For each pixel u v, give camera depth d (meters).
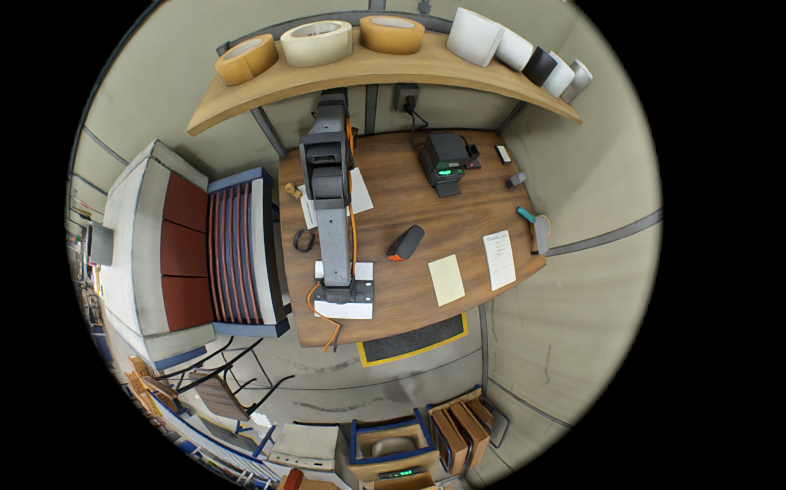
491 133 0.758
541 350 0.504
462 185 0.662
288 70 0.205
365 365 1.140
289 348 1.164
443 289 0.552
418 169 0.676
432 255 0.586
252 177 0.624
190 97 0.313
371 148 0.699
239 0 0.127
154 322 0.198
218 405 0.389
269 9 0.190
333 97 0.367
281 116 0.557
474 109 0.659
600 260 0.264
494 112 0.672
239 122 0.510
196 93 0.315
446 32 0.278
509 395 0.603
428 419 0.916
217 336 1.125
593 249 0.312
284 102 0.502
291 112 0.554
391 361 1.154
